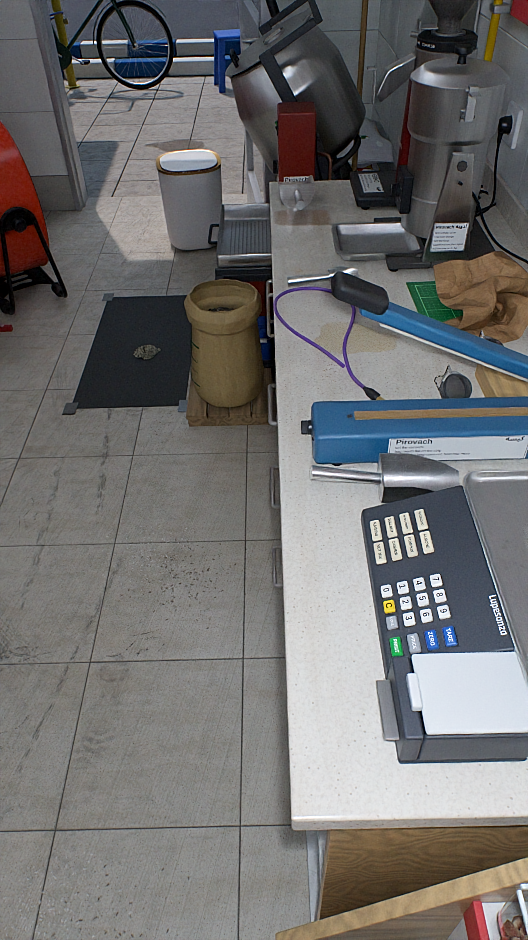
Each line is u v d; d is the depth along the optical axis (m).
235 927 1.275
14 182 2.660
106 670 1.685
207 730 1.564
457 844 0.688
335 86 2.040
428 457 0.933
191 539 2.002
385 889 0.802
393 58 2.925
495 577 0.680
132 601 1.839
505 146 1.590
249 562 1.933
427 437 0.908
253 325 2.221
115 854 1.373
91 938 1.267
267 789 1.462
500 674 0.627
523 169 1.485
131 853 1.374
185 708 1.605
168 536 2.012
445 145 1.246
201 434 2.364
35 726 1.579
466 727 0.590
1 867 1.359
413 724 0.600
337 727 0.666
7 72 3.394
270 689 1.637
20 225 2.689
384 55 3.139
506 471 0.795
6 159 2.644
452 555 0.749
